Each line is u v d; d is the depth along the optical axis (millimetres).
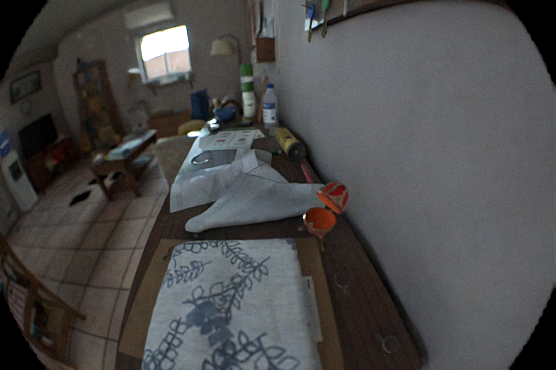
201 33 2327
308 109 431
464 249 102
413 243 161
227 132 642
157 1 1810
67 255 967
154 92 2695
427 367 110
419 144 144
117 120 2682
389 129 181
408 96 144
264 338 134
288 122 661
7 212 911
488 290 74
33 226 1137
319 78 337
